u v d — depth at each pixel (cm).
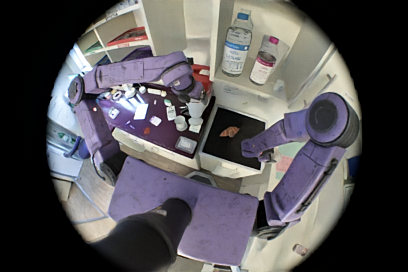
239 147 76.4
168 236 7.0
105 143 25.4
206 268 85.0
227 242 16.3
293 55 32.4
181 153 69.3
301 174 15.8
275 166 69.5
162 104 85.8
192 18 38.1
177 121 74.2
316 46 17.7
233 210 19.1
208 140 78.4
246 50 28.8
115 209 18.0
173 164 154.1
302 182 15.1
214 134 80.4
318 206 49.1
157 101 87.3
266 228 19.1
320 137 12.4
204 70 59.2
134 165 22.5
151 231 6.3
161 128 76.6
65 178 102.9
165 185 21.1
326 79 18.9
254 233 19.3
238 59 31.5
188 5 32.1
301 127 18.2
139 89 94.6
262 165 69.5
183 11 34.8
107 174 23.6
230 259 14.6
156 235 6.3
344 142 9.5
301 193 14.6
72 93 18.4
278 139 26.4
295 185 16.5
